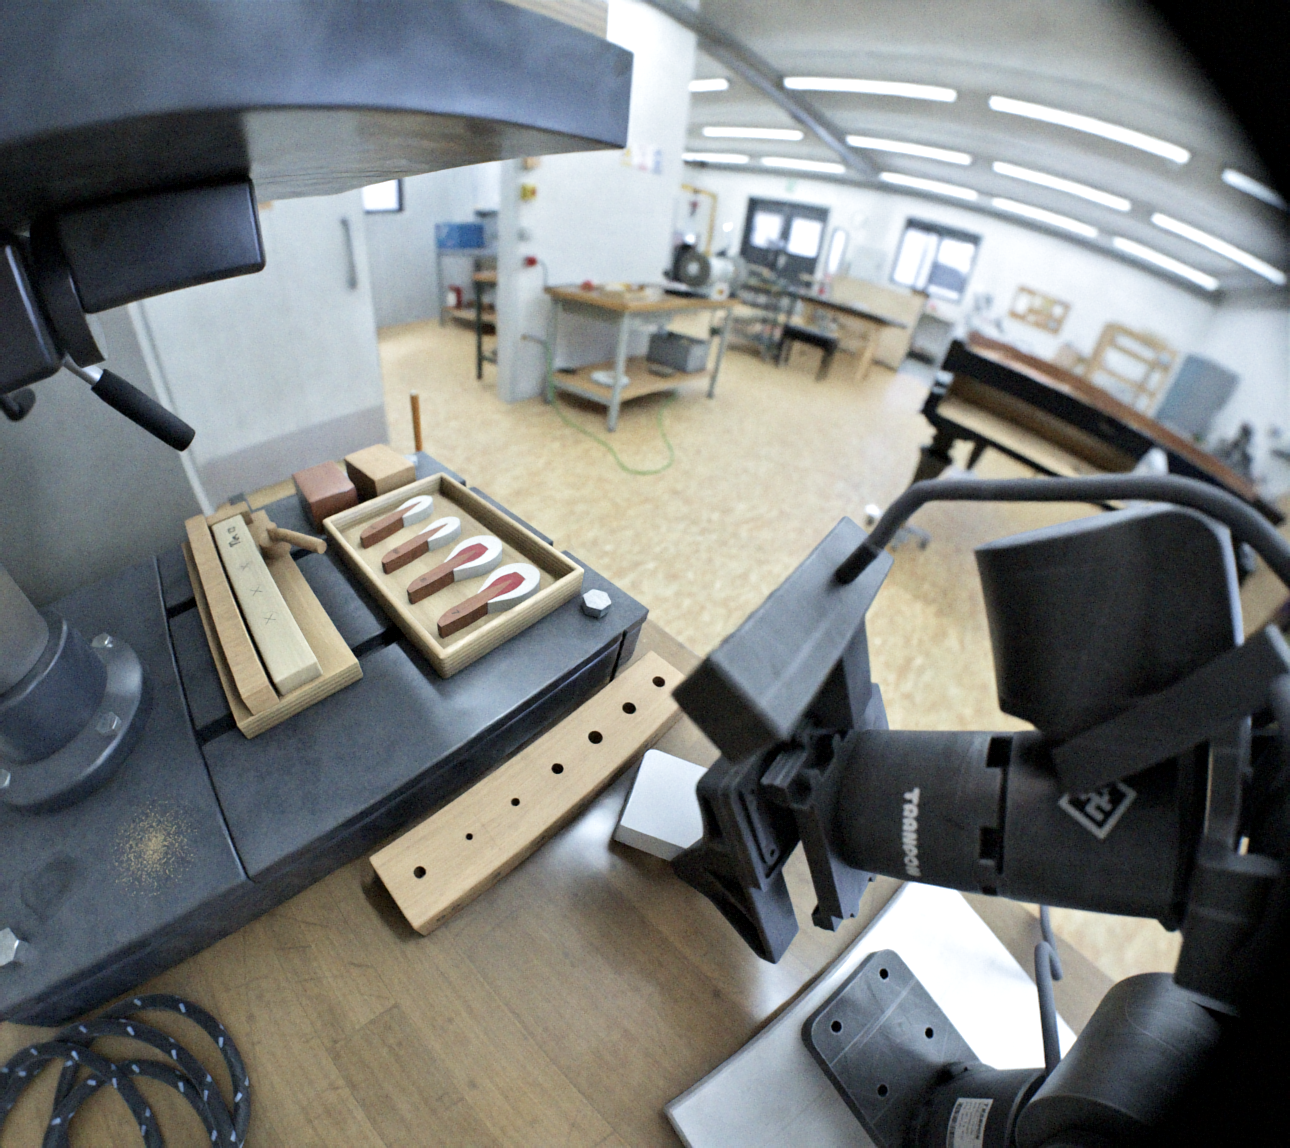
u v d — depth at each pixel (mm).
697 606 1647
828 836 129
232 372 1808
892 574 1811
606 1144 125
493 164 3992
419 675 261
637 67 2097
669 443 2699
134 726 210
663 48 2090
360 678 257
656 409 3129
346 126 87
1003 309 5027
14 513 321
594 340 3289
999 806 92
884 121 3267
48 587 375
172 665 254
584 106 102
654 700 272
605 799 259
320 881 215
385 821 221
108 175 80
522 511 2085
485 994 178
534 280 2656
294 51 59
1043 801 80
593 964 189
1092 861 63
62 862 155
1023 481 87
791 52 2437
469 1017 169
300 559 337
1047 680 80
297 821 192
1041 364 1945
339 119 79
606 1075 149
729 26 2267
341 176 178
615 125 111
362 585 317
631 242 2957
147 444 389
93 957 127
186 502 448
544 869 228
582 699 314
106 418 349
